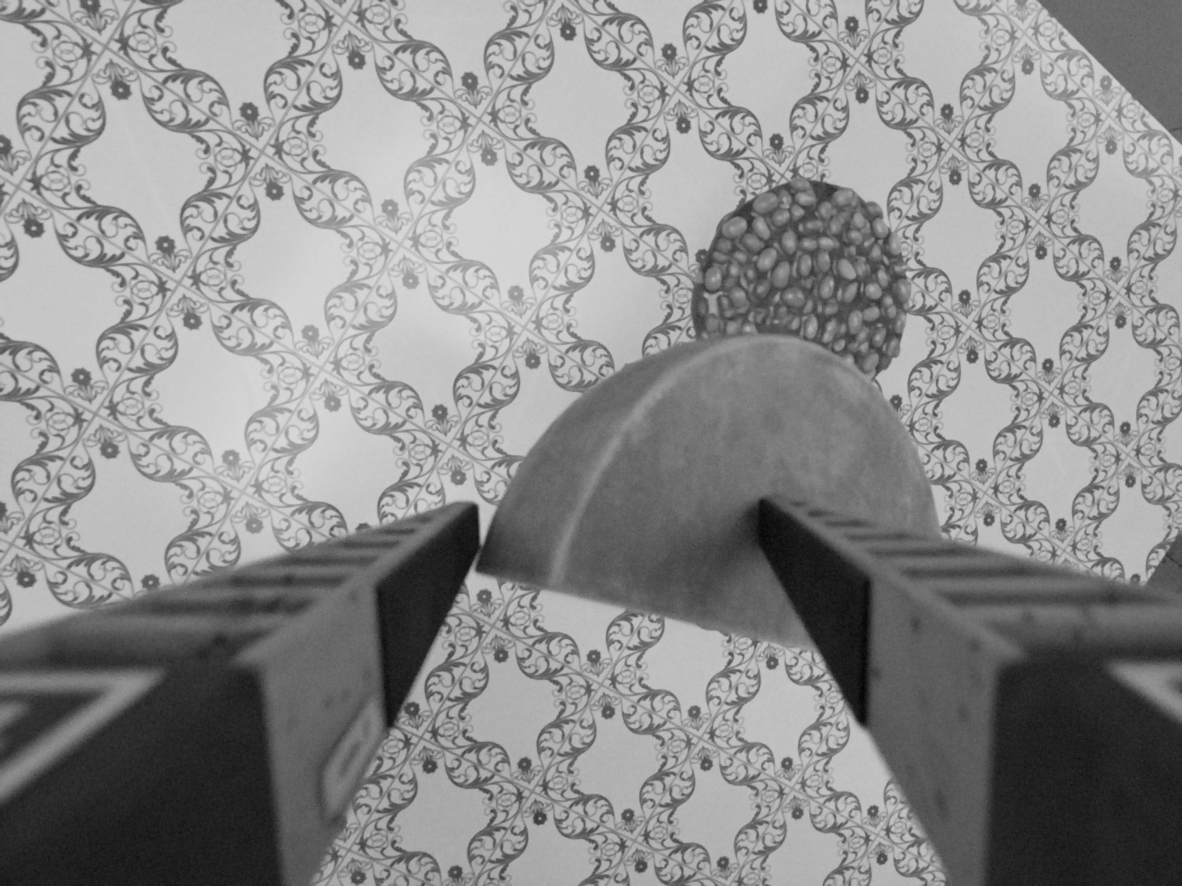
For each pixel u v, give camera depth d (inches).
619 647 15.45
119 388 12.79
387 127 13.04
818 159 14.75
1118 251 16.49
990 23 15.07
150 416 12.96
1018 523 17.03
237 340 13.06
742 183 14.51
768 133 14.47
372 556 3.71
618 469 4.70
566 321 14.20
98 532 13.06
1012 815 2.06
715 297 14.49
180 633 2.61
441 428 14.02
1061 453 16.98
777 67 14.31
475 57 13.17
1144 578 18.00
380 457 13.86
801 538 4.17
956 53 15.02
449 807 15.19
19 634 2.55
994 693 2.14
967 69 15.12
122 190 12.36
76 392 12.67
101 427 12.83
